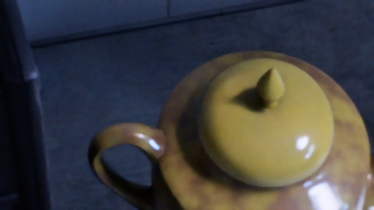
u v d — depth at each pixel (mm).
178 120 719
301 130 677
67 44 894
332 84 747
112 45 895
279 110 683
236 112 682
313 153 675
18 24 589
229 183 682
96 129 841
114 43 897
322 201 683
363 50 902
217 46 899
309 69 754
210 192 683
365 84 879
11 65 574
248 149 669
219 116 684
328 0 937
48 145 829
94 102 857
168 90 868
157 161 708
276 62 715
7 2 599
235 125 677
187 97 731
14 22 589
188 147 703
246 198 678
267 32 911
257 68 707
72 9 879
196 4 913
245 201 678
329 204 683
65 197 800
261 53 763
